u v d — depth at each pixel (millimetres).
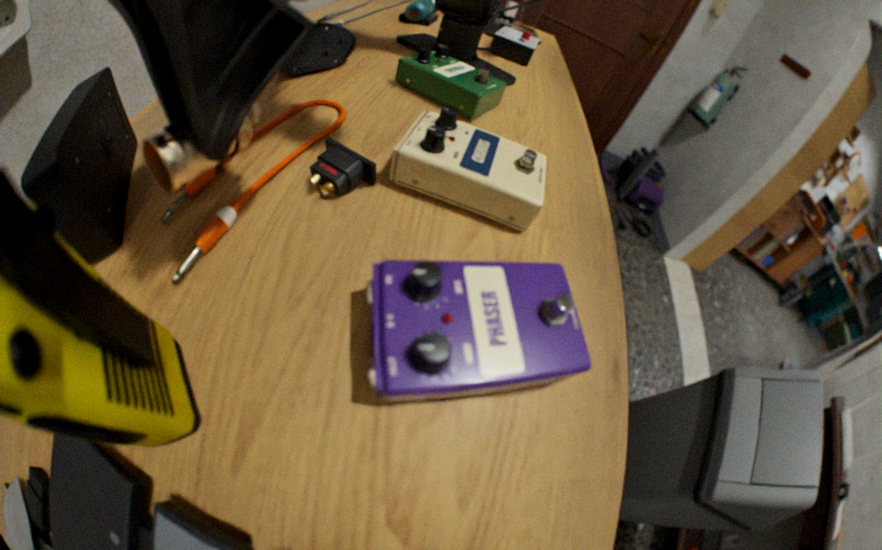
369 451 129
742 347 1479
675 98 1544
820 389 280
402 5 576
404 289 143
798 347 1803
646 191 1695
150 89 217
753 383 431
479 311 146
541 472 141
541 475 140
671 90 1510
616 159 2106
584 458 149
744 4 758
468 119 303
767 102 862
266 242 174
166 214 152
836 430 240
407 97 302
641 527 775
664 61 1359
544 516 126
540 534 119
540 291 161
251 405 124
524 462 143
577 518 127
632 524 783
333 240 188
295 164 214
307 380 140
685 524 463
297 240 181
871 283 1544
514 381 132
